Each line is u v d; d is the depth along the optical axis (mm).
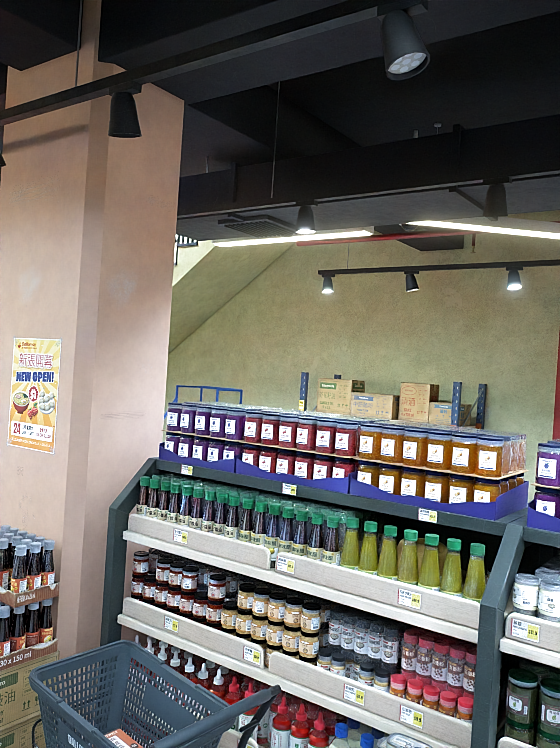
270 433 2130
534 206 2954
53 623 2401
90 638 2450
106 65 2391
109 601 2274
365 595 1759
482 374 5418
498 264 4332
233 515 2071
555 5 1854
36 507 2485
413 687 1697
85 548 2410
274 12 1984
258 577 1950
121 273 2475
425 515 1796
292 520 1960
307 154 3637
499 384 5334
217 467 2244
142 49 2272
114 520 2274
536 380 5168
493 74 3056
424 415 5270
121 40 2313
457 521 1745
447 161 2782
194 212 3393
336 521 1864
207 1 2079
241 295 6935
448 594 1637
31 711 2250
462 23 1977
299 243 5137
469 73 3062
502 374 5323
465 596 1626
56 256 2470
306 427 2049
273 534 1975
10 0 2202
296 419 2097
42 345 2498
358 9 1423
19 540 2324
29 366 2541
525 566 1983
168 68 1758
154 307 2617
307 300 6448
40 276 2523
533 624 1507
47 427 2461
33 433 2511
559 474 1624
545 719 1505
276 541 1976
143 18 2251
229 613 2056
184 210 3435
